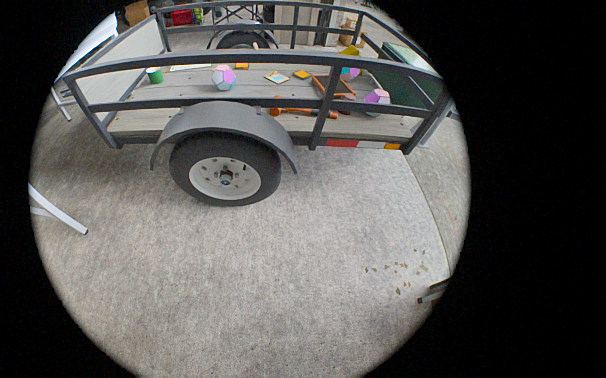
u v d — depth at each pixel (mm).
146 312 800
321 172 1237
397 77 988
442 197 1108
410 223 1018
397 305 786
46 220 1055
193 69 1222
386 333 722
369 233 996
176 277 891
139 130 874
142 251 962
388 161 1286
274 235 1004
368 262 910
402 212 1060
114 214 1085
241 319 790
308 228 1023
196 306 820
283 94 1016
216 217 1068
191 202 1126
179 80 1139
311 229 1019
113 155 1364
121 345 710
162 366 676
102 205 1120
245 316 797
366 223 1030
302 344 728
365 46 2641
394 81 1019
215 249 968
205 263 929
